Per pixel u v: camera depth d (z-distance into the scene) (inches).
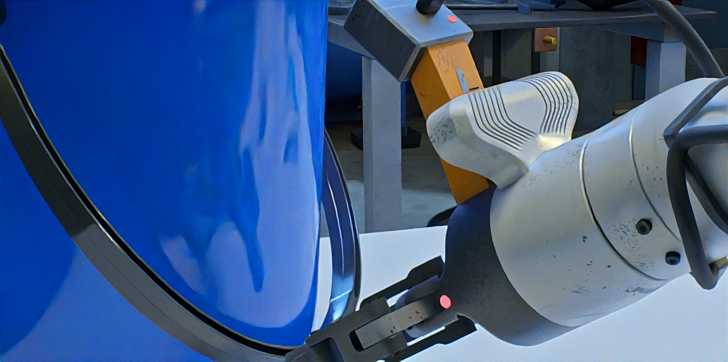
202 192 25.67
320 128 28.67
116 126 24.69
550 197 20.73
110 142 24.76
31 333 26.03
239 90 25.61
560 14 84.86
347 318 22.47
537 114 22.37
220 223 26.07
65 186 22.98
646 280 20.56
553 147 22.29
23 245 25.48
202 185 25.63
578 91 217.19
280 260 27.53
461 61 23.15
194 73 24.93
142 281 23.65
